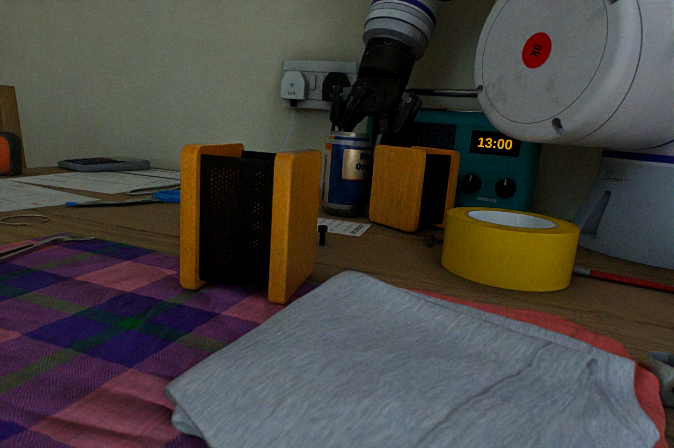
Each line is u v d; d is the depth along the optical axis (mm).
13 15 1135
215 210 311
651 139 446
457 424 152
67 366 221
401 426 153
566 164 767
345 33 858
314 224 364
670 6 349
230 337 263
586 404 172
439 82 815
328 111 895
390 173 576
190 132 1013
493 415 157
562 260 386
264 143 955
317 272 392
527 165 626
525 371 185
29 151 1196
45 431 175
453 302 257
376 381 172
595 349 212
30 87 1156
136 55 1028
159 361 232
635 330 320
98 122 1099
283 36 901
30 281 322
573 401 171
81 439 173
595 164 752
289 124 928
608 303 370
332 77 821
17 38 1144
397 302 237
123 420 186
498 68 439
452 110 729
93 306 290
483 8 771
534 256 378
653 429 173
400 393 166
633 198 519
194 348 248
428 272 415
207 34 958
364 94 662
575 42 371
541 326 237
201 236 317
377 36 660
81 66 1088
